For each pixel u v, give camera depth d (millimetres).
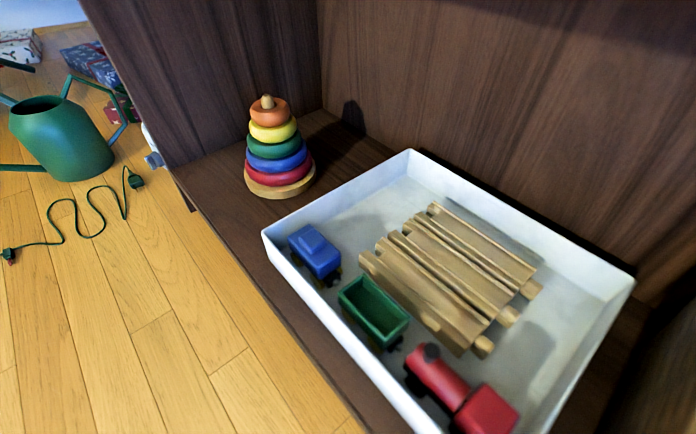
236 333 425
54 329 429
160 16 393
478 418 221
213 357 403
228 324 434
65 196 609
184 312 446
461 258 357
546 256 374
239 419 357
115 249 521
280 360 401
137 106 429
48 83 947
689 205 281
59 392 376
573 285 359
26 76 978
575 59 291
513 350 309
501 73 347
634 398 239
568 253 351
